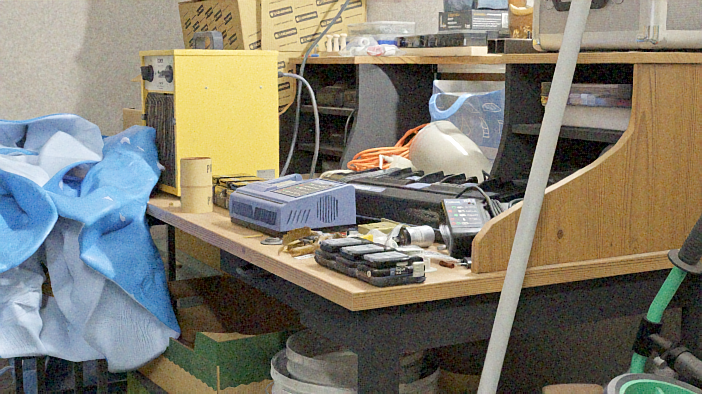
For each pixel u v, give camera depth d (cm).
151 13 371.7
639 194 158.9
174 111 220.2
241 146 228.5
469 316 147.7
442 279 141.3
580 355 213.1
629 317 198.9
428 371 195.4
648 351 153.9
